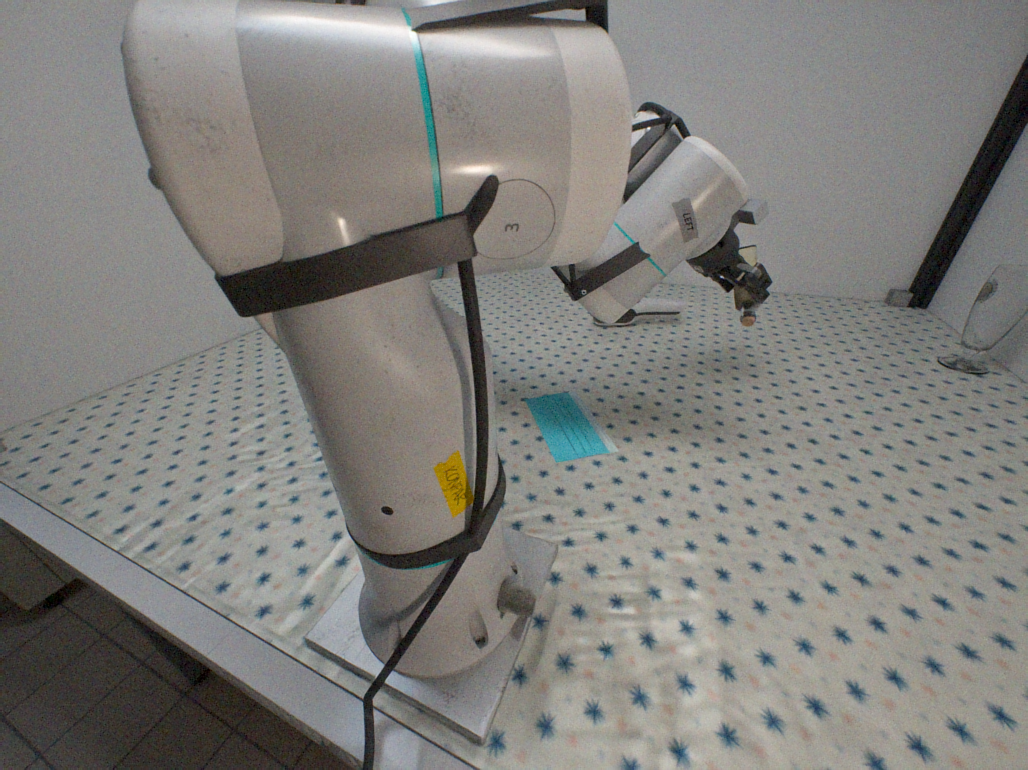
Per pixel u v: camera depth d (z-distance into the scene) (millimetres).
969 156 895
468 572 298
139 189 766
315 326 180
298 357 197
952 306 930
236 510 497
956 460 538
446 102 154
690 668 332
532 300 1177
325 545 448
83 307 725
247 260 165
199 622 380
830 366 775
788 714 303
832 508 473
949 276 962
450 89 154
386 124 150
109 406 723
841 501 482
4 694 1008
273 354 898
